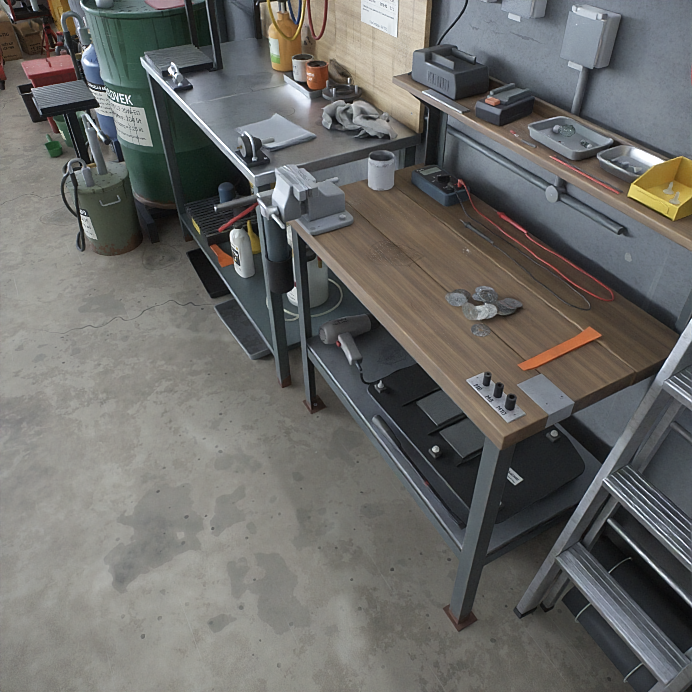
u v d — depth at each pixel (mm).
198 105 2069
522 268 1418
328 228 1544
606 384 1139
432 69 1496
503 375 1161
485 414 1089
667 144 1191
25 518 1866
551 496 1531
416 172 1707
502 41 1483
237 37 3038
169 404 2206
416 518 1842
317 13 2165
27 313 2613
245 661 1547
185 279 2776
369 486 1930
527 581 1690
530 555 1747
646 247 1314
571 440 1661
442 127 1735
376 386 1753
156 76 2322
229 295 2682
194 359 2380
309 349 1970
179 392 2250
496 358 1196
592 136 1275
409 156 1910
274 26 2220
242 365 2351
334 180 1752
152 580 1711
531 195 1572
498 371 1169
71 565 1749
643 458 1276
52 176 3560
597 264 1452
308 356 1993
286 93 2138
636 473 1277
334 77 2211
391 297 1346
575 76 1329
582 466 1548
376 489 1922
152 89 2518
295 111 2015
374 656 1550
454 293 1334
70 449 2062
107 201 2748
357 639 1582
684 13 1080
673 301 1299
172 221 3158
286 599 1664
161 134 2655
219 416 2159
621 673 1457
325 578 1707
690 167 1114
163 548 1784
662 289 1314
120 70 2614
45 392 2262
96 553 1776
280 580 1705
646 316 1282
